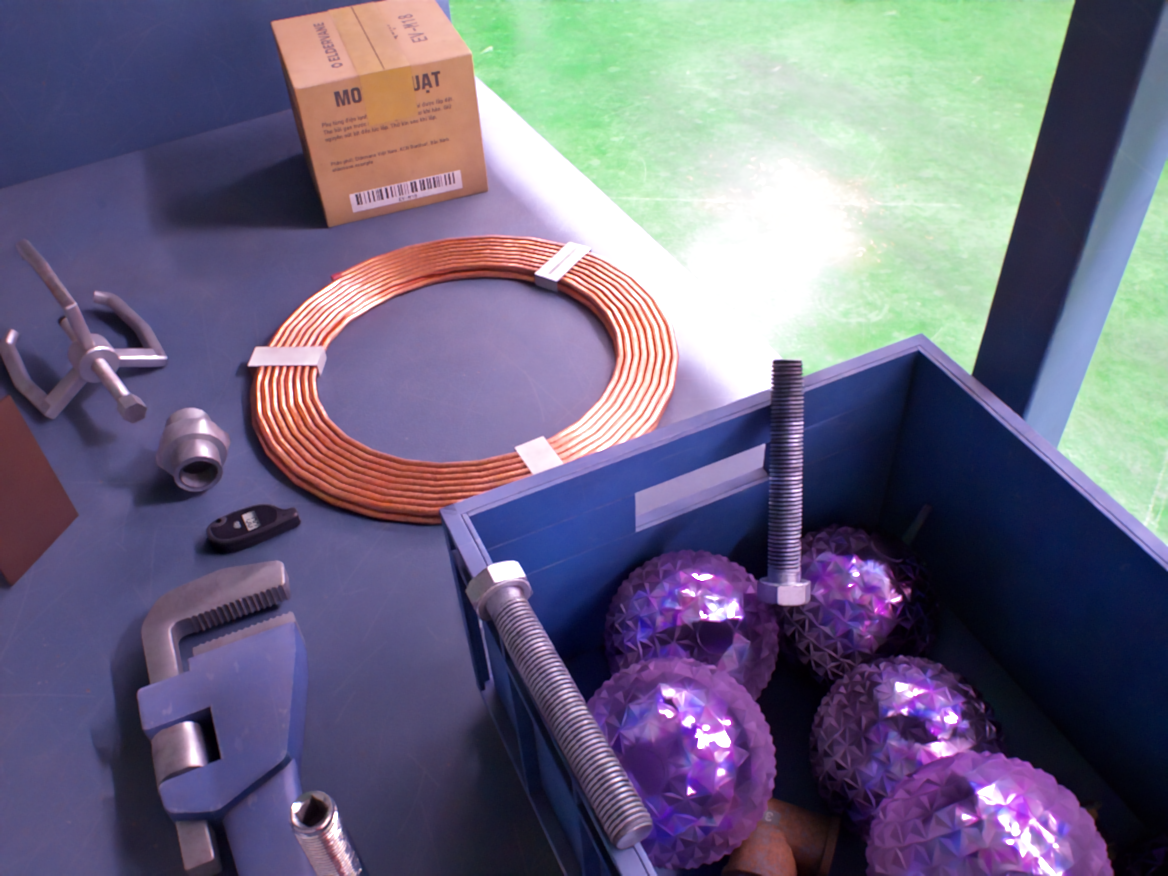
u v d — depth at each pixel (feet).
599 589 1.966
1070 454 3.288
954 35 5.606
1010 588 1.908
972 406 1.837
